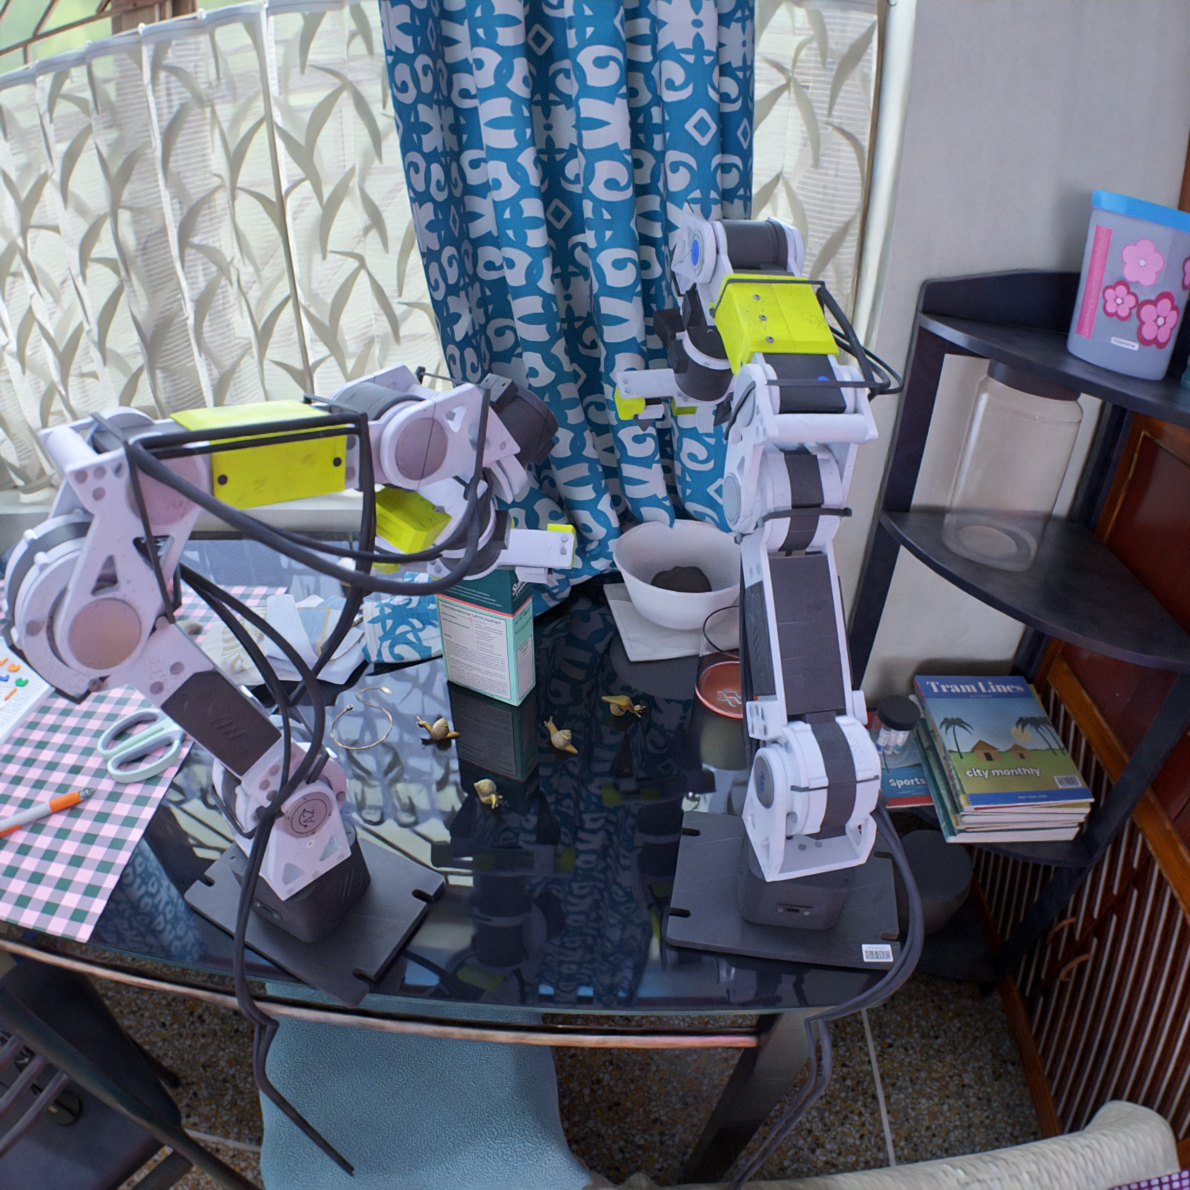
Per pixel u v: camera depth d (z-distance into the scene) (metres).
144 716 0.688
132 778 0.619
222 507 0.279
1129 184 0.724
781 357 0.466
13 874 0.517
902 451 0.929
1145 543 0.874
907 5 0.662
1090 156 0.713
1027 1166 0.614
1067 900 0.954
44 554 0.290
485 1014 0.731
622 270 0.713
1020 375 0.739
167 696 0.354
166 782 0.625
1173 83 0.634
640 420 0.723
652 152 0.744
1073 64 0.650
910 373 0.867
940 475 0.982
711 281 0.534
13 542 1.093
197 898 0.517
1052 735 0.994
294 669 0.744
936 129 0.723
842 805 0.451
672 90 0.605
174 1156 0.614
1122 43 0.620
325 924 0.494
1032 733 1.000
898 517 0.963
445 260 0.722
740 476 0.495
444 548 0.349
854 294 0.940
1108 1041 0.815
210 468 0.326
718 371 0.626
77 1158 0.550
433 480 0.425
